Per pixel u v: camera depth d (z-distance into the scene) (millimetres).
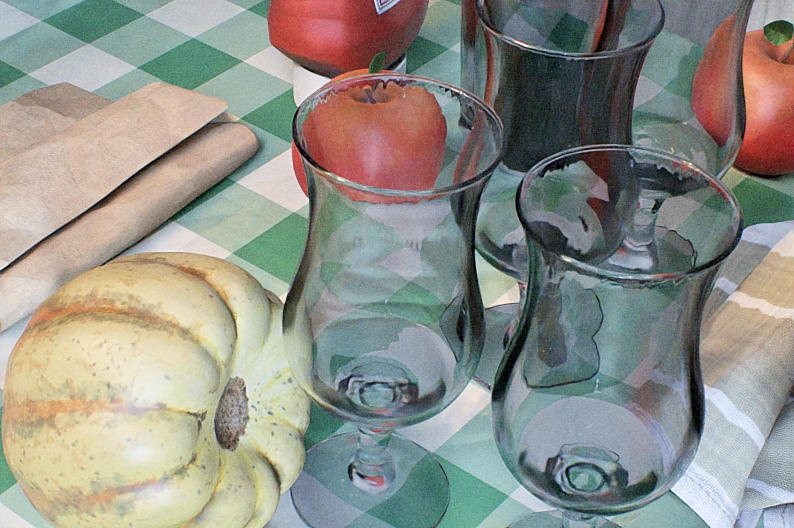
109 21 761
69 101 696
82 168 628
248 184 663
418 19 694
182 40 751
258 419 486
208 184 649
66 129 652
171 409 448
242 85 723
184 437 449
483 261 630
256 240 634
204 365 452
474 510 526
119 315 454
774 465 529
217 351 460
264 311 482
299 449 493
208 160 651
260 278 616
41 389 453
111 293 460
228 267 482
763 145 655
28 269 588
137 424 444
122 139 642
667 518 528
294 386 499
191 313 456
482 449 549
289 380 498
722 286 596
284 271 620
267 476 478
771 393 509
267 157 679
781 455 529
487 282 620
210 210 648
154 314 455
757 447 505
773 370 510
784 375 512
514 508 528
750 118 650
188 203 643
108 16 765
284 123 700
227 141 662
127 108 659
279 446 487
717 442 502
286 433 490
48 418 452
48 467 452
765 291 545
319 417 557
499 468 542
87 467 447
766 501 521
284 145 687
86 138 641
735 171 687
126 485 448
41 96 695
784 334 515
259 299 481
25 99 690
